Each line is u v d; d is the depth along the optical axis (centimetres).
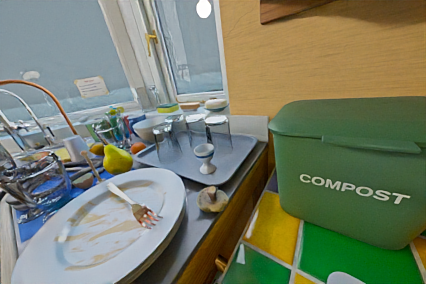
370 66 28.8
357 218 21.3
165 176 32.8
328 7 28.4
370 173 17.6
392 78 27.9
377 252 21.7
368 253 21.8
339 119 19.0
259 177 44.5
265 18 32.9
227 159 40.7
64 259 20.6
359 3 26.3
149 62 78.6
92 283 16.6
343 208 21.7
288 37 33.6
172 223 21.7
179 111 69.9
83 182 37.3
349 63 30.1
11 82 59.2
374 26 26.4
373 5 25.5
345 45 29.4
